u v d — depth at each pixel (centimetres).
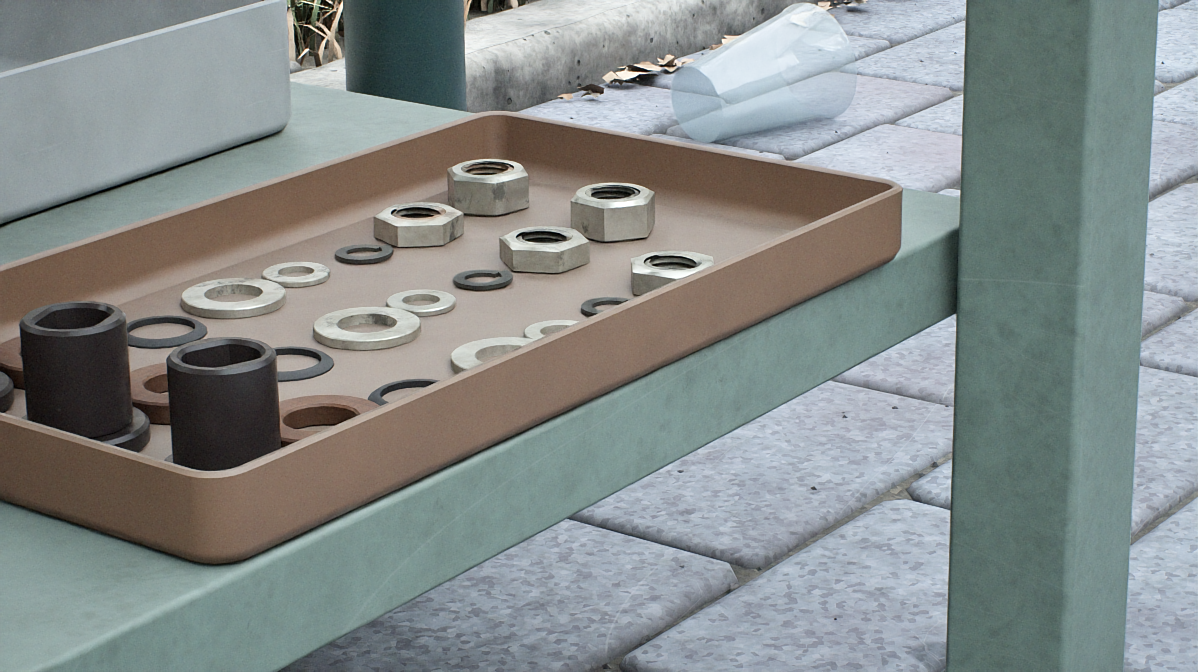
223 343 67.7
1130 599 106.4
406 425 67.9
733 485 117.9
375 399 73.1
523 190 89.9
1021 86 85.4
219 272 84.3
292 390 74.3
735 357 79.8
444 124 92.8
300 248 86.5
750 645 102.8
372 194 90.3
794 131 172.5
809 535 113.4
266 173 96.3
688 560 110.2
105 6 105.5
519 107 179.8
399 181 91.3
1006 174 86.6
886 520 113.9
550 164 93.6
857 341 85.4
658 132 174.6
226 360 67.8
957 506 90.9
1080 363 86.9
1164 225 152.9
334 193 88.8
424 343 77.8
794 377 82.7
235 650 64.4
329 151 99.0
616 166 91.9
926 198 92.5
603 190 88.0
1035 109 85.3
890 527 113.2
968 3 85.8
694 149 89.8
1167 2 207.2
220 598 63.6
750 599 106.6
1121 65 85.3
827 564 109.7
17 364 74.7
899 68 188.5
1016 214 86.7
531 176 93.8
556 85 182.5
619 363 74.6
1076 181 85.2
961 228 88.1
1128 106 86.2
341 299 81.7
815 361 83.5
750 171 88.7
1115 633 92.8
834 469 119.4
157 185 95.0
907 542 111.7
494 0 192.5
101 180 93.5
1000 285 87.7
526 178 89.9
